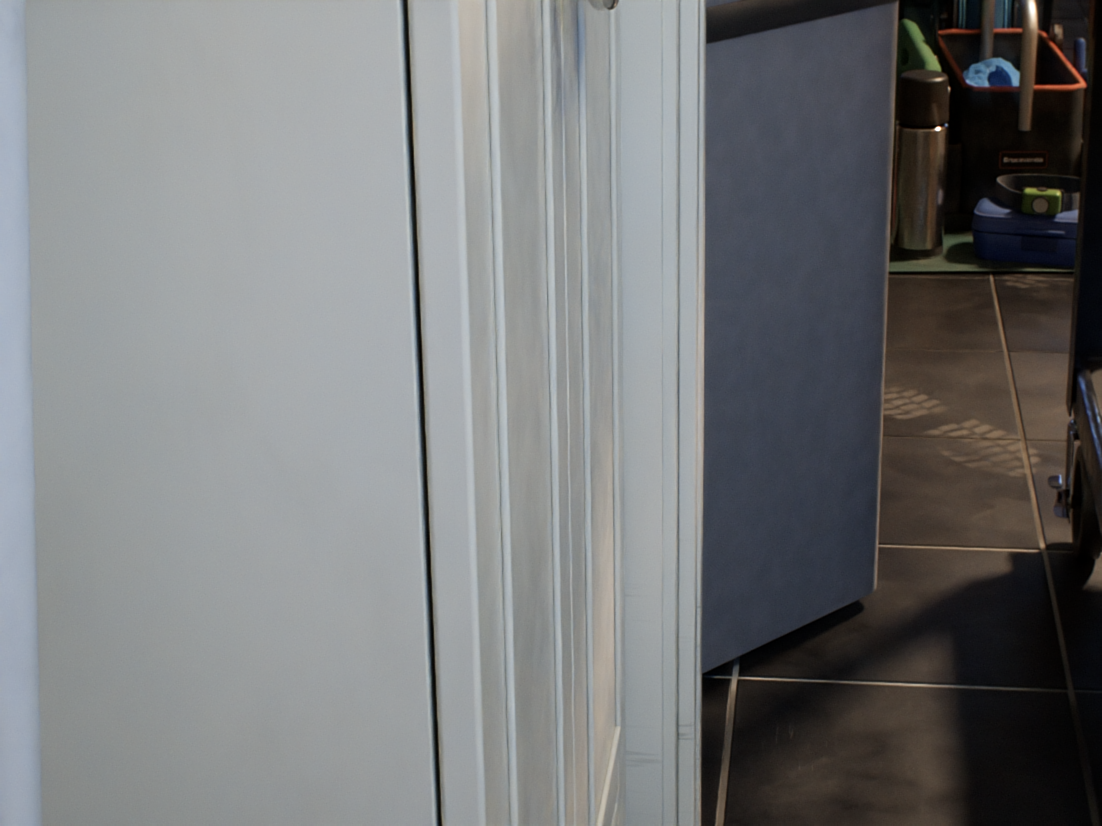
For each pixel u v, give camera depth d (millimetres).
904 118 3206
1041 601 2229
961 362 2868
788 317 2020
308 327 825
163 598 874
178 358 836
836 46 1968
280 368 832
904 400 2747
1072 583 2265
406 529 850
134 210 817
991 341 2940
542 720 1076
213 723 891
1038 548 2345
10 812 736
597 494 1311
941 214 3258
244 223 813
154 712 893
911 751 1961
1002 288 3141
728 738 1991
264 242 815
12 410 714
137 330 834
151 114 803
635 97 1396
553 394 1067
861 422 2134
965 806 1875
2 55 694
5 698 729
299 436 842
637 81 1392
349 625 868
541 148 1014
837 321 2069
